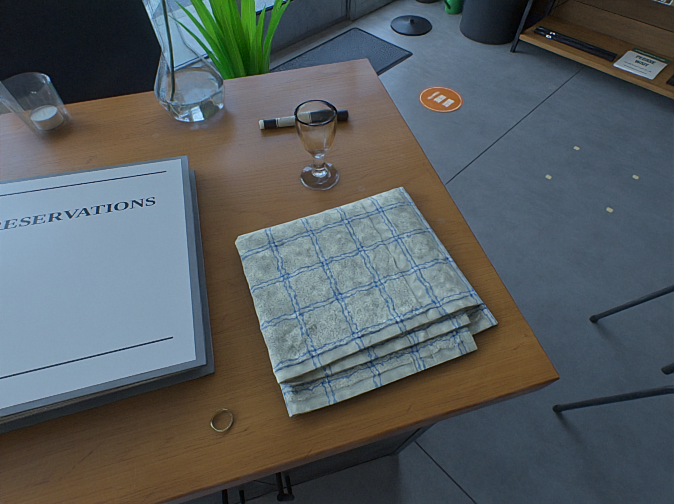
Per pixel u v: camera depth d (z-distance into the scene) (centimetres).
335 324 36.6
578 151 189.4
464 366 35.8
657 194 172.2
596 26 234.8
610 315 137.8
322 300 38.1
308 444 32.0
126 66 172.9
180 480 30.6
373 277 39.6
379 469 110.1
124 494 30.0
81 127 56.9
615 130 198.7
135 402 34.1
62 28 148.4
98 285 37.1
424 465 110.7
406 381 35.0
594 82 224.6
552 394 122.0
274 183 49.9
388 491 107.0
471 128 200.4
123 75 174.3
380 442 70.5
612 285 145.0
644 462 110.8
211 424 32.6
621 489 107.0
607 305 140.2
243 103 60.2
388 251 41.5
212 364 35.7
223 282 41.2
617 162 184.6
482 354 36.4
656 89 201.9
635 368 126.6
